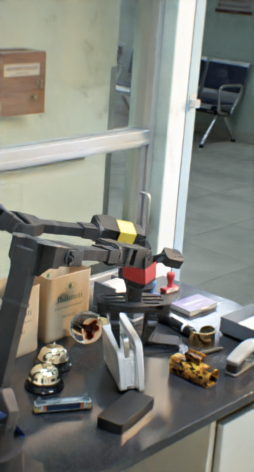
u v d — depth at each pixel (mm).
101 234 1933
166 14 2347
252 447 2026
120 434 1723
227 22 8922
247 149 8742
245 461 2019
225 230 6163
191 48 2399
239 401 1896
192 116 2476
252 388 1944
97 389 1892
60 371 1948
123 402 1798
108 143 2327
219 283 5173
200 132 9407
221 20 8967
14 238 1510
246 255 5683
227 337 2190
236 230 6179
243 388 1941
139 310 1816
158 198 2492
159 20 2342
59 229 1887
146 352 2073
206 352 2082
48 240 1569
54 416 1775
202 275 5282
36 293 2003
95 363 2008
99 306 1804
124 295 1839
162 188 2475
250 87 8877
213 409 1844
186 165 2517
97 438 1708
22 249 1473
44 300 2062
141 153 2447
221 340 2170
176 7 2320
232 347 2136
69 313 2114
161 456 2031
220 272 5351
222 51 9029
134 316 2215
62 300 2085
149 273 1785
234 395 1908
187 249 5722
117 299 1825
